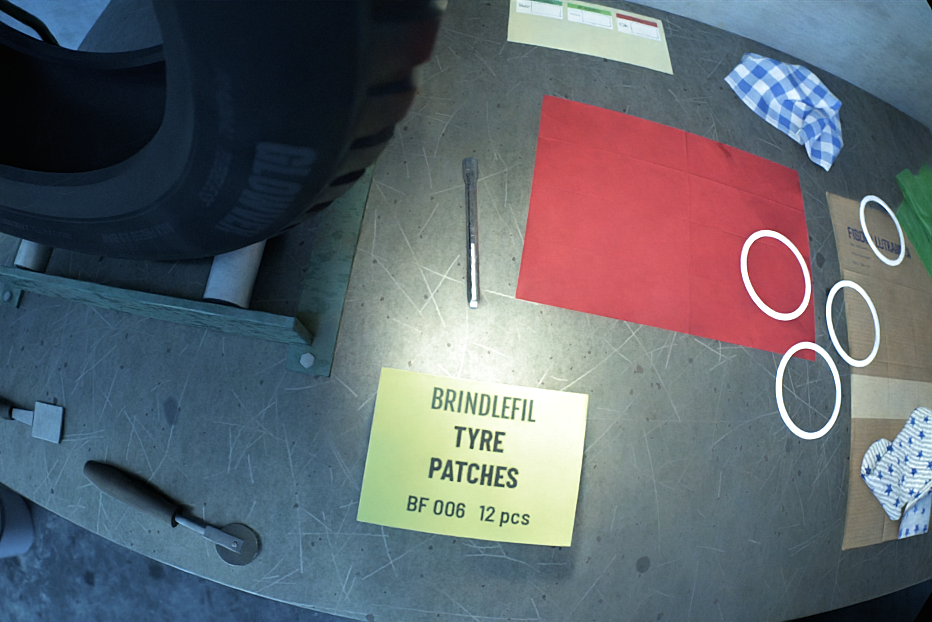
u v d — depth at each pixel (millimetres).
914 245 452
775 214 468
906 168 499
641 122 504
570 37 547
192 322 415
